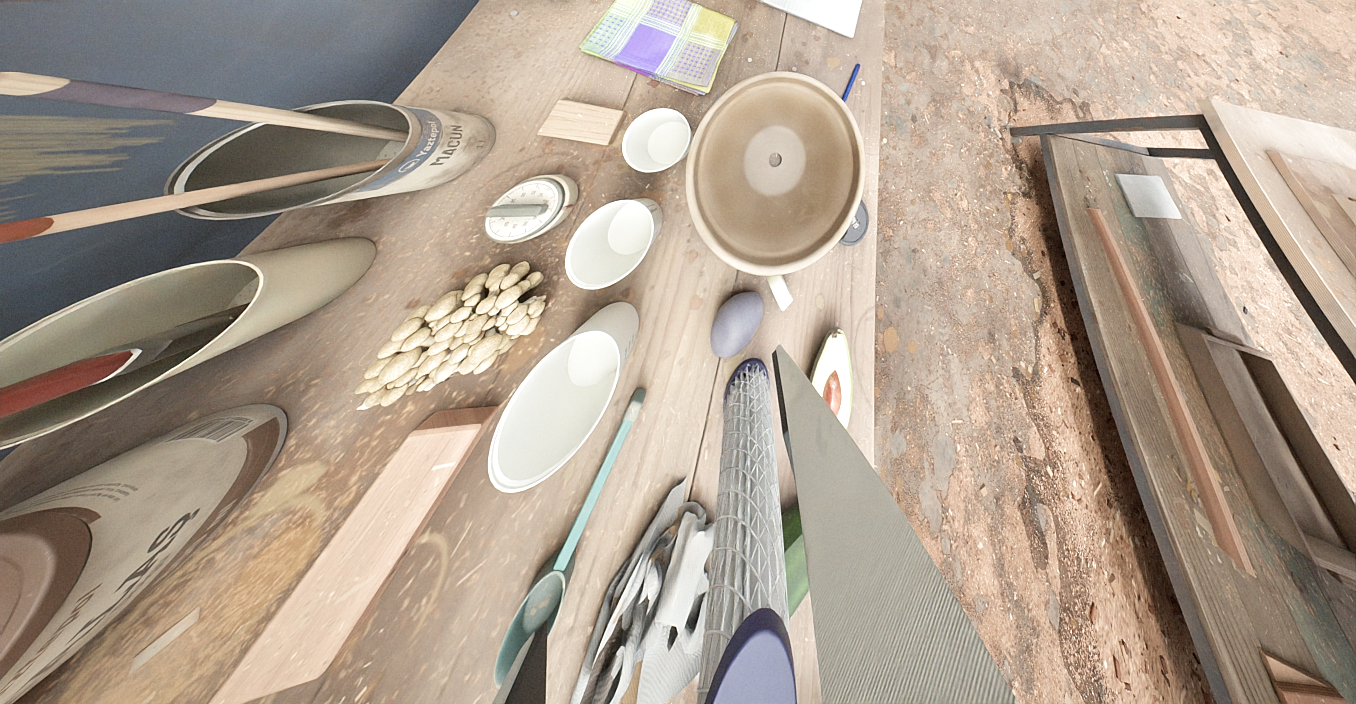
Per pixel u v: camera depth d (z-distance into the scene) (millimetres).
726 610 261
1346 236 960
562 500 392
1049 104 1951
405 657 360
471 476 384
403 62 499
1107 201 1508
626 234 468
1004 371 1339
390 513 358
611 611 373
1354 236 967
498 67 500
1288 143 1087
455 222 434
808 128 572
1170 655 1234
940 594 50
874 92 675
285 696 350
